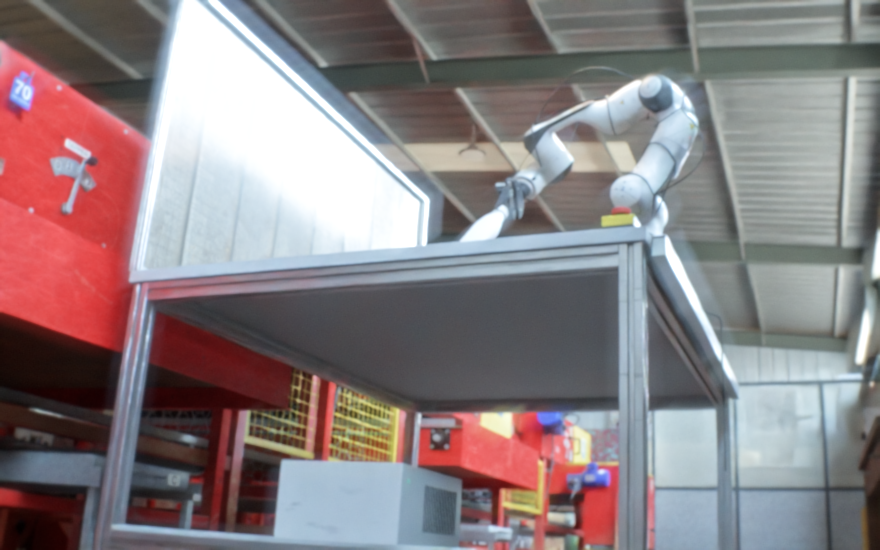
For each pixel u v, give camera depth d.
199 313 2.430
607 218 1.865
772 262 13.565
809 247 13.468
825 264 13.238
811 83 9.284
